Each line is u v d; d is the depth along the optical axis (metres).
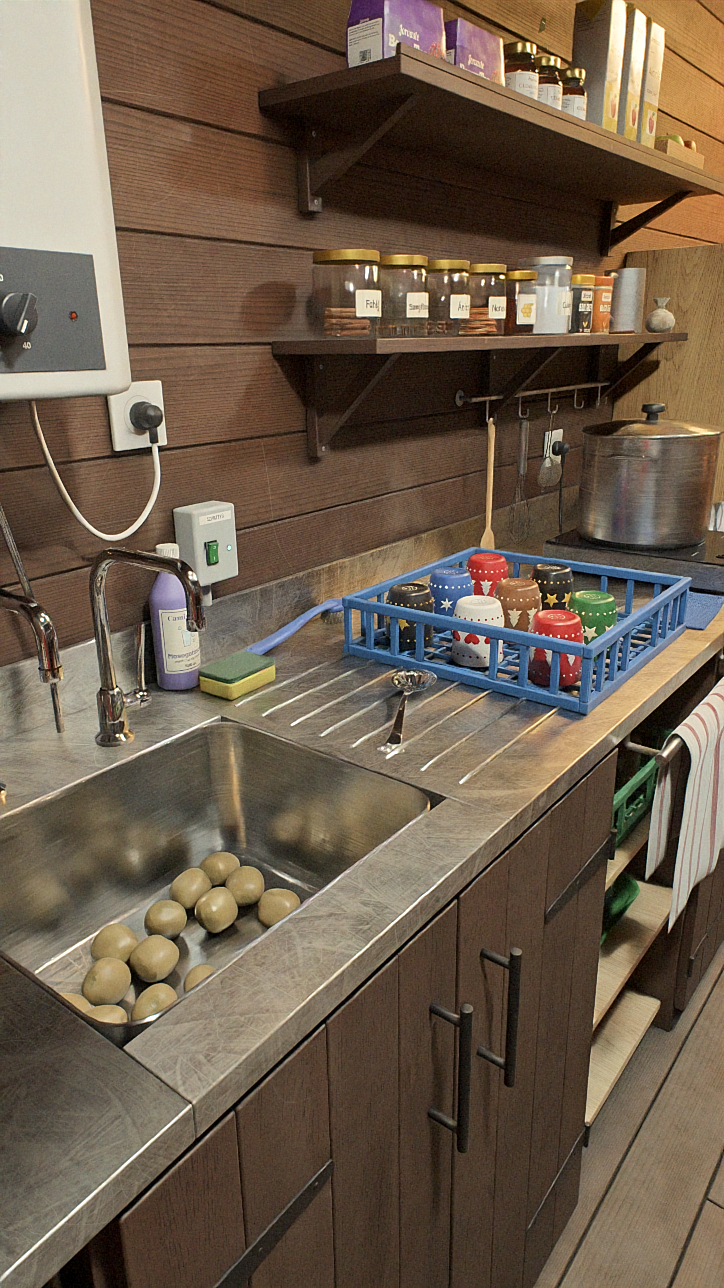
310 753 1.003
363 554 1.543
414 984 0.760
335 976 0.645
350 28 1.074
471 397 1.660
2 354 0.726
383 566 1.600
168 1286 0.563
